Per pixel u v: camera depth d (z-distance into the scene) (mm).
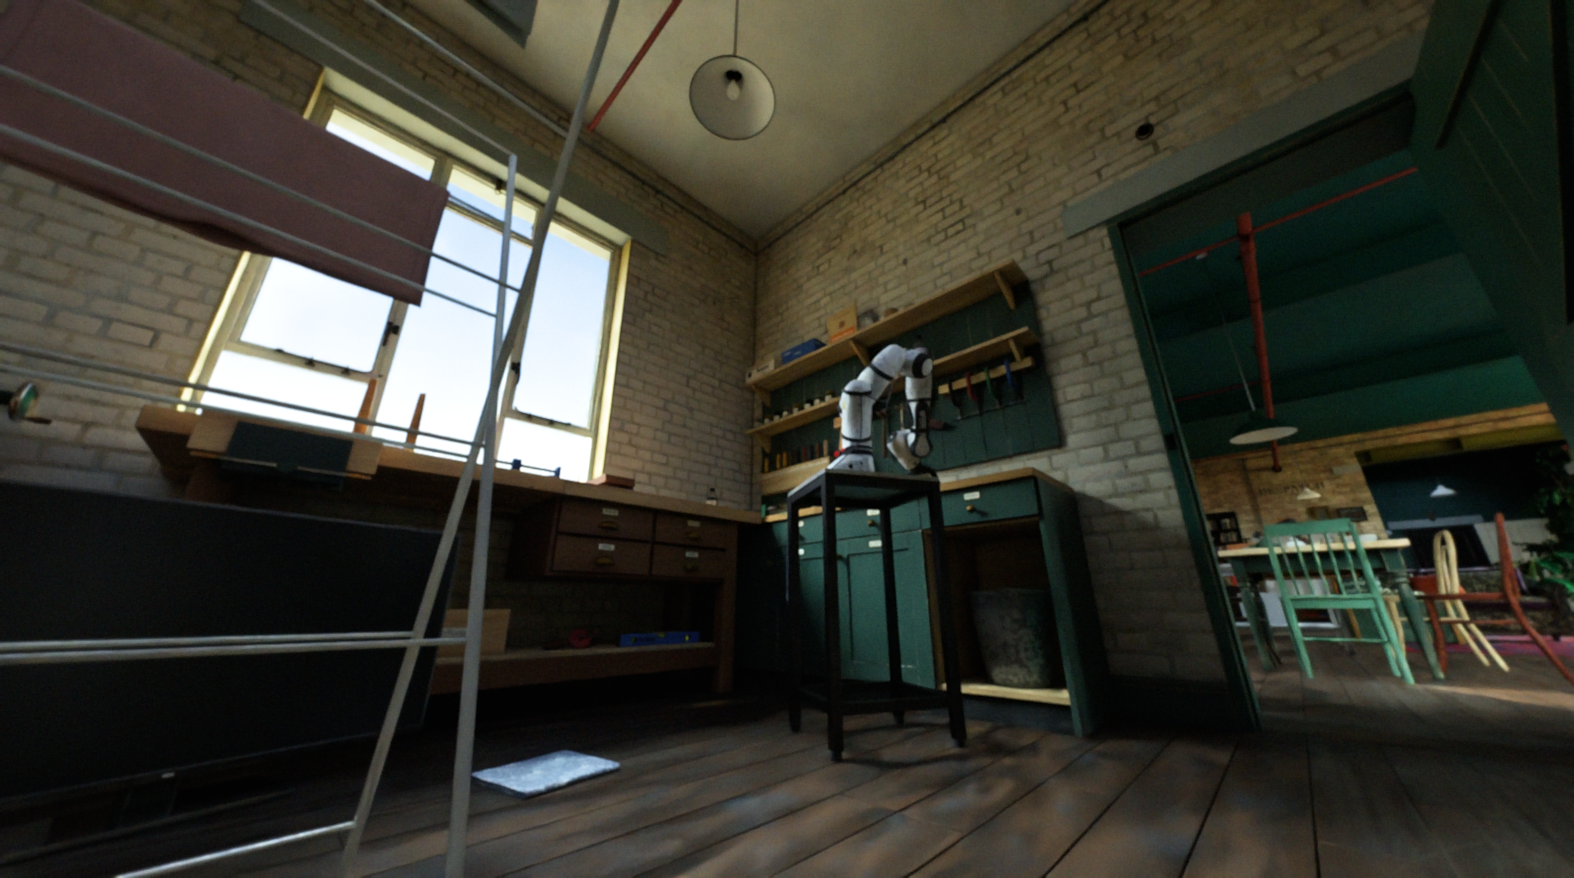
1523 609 5482
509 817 965
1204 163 2061
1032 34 2839
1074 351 2270
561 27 2797
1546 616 5368
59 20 560
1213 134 2063
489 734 1614
